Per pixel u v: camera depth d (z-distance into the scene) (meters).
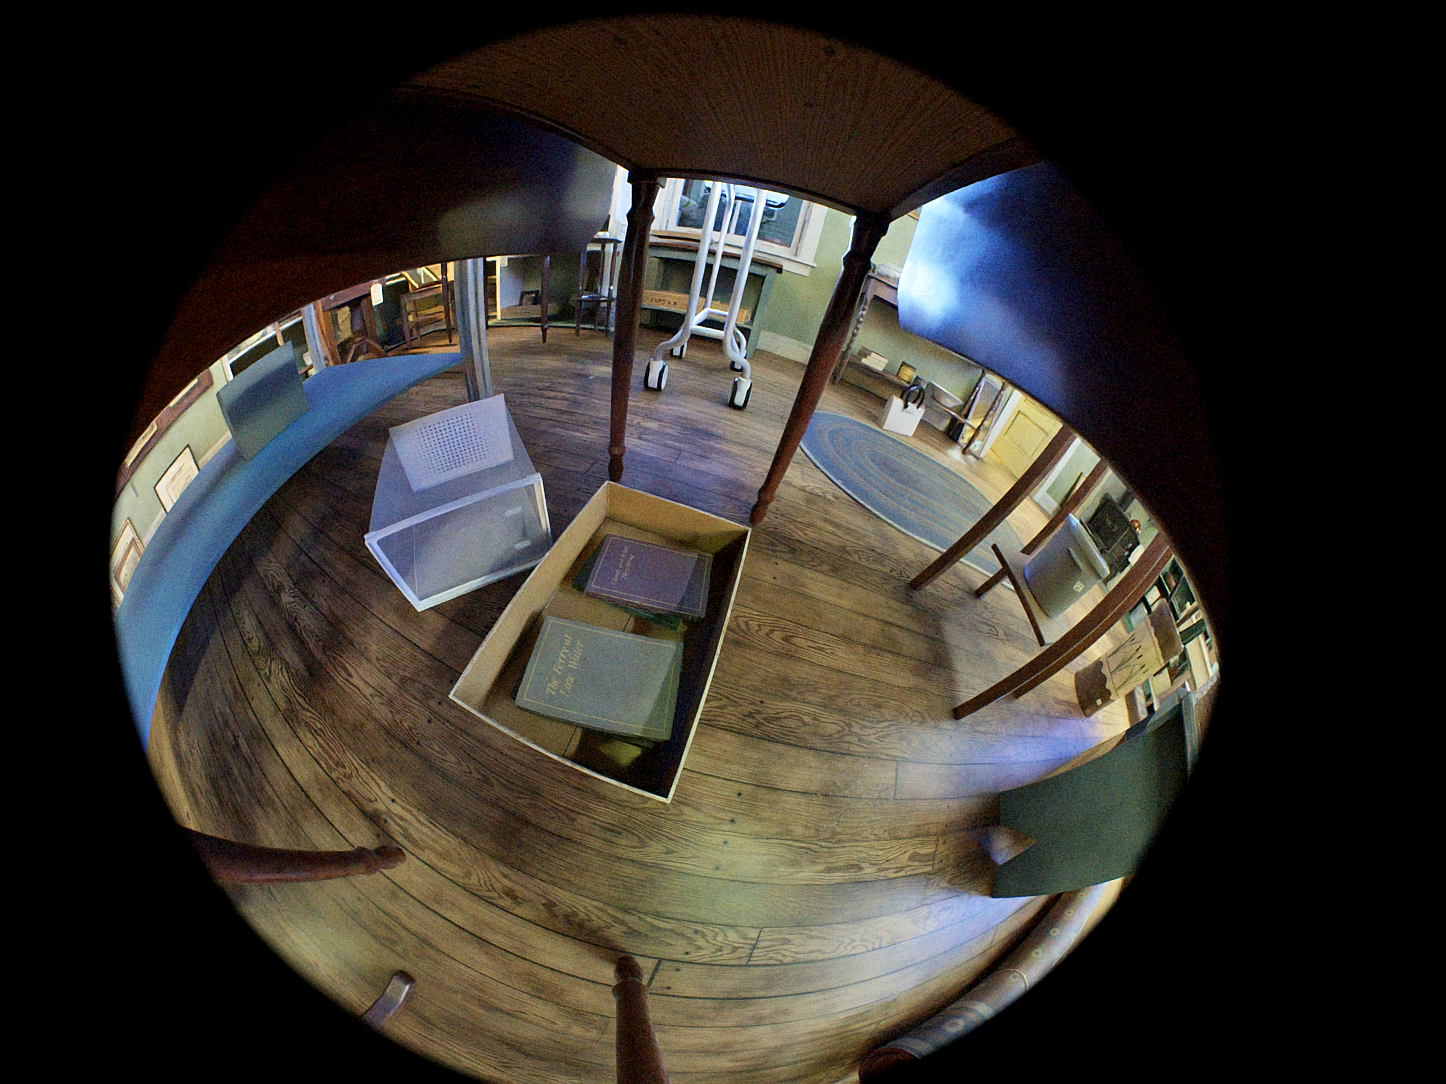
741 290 0.629
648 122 0.083
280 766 0.161
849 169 0.099
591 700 0.331
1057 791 0.162
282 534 0.409
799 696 0.422
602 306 1.688
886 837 0.279
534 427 0.771
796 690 0.428
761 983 0.136
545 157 0.132
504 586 0.464
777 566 0.577
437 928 0.127
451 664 0.369
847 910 0.207
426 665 0.358
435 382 0.970
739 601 0.515
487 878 0.205
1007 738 0.371
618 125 0.086
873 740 0.382
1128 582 0.115
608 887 0.231
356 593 0.391
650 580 0.462
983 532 0.423
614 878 0.240
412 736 0.292
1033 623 0.310
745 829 0.297
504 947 0.141
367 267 0.090
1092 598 0.931
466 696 0.297
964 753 0.360
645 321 1.941
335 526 0.464
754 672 0.439
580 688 0.337
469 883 0.192
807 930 0.193
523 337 1.459
